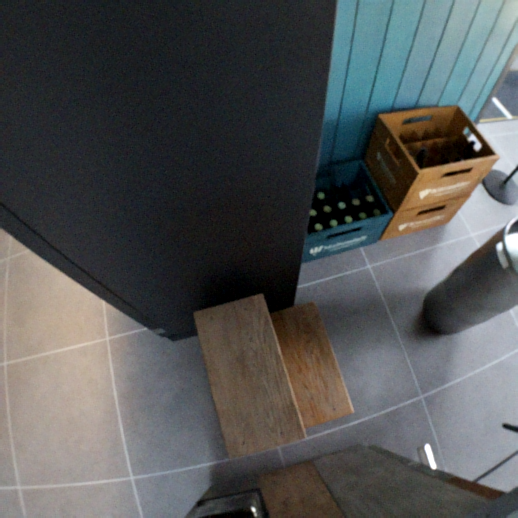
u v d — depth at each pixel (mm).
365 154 1385
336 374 1003
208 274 805
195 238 637
